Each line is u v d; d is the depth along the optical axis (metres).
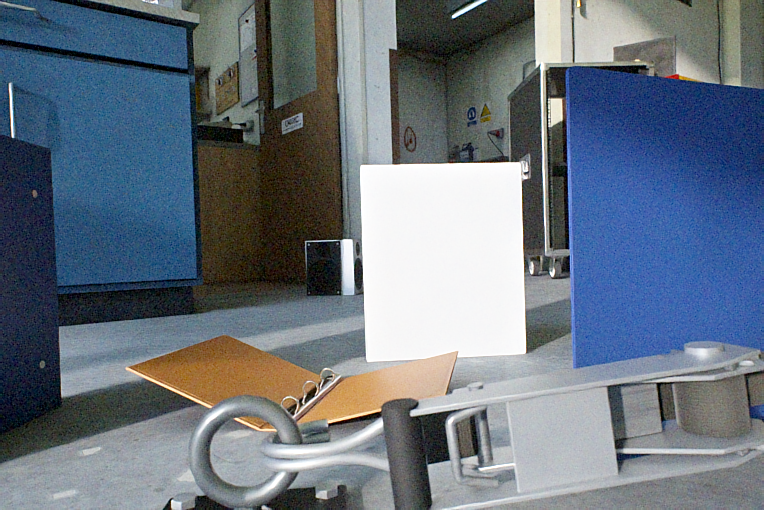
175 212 1.626
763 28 5.256
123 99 1.548
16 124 1.408
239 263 3.620
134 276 1.563
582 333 0.436
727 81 4.793
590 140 0.439
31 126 1.426
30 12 1.427
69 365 0.949
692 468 0.316
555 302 1.713
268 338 1.173
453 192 0.903
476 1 6.087
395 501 0.312
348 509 0.380
